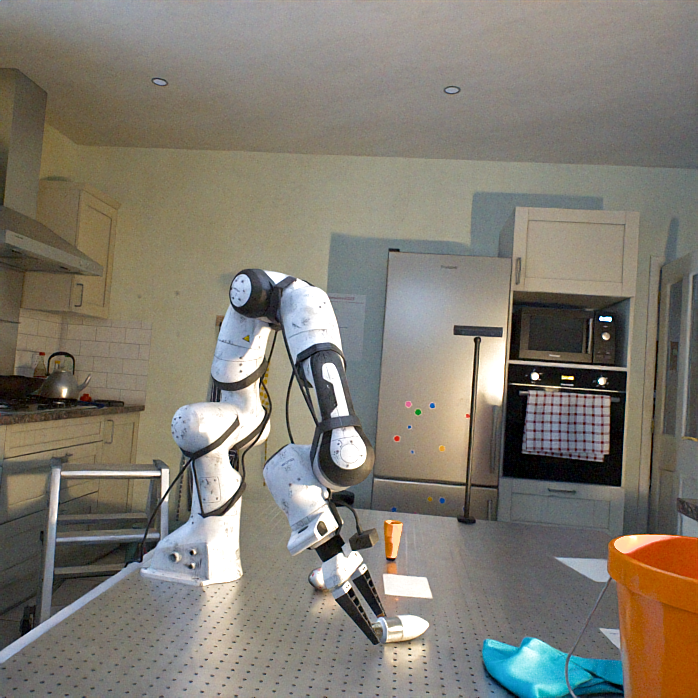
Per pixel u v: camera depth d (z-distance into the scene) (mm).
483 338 3253
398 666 1039
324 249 4059
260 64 2958
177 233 4156
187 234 4149
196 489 1414
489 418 3229
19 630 2647
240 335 1389
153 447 4095
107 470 2436
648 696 725
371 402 3979
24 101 3249
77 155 4249
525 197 3958
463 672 1035
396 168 4043
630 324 3305
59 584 2673
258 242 4102
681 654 688
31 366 3882
